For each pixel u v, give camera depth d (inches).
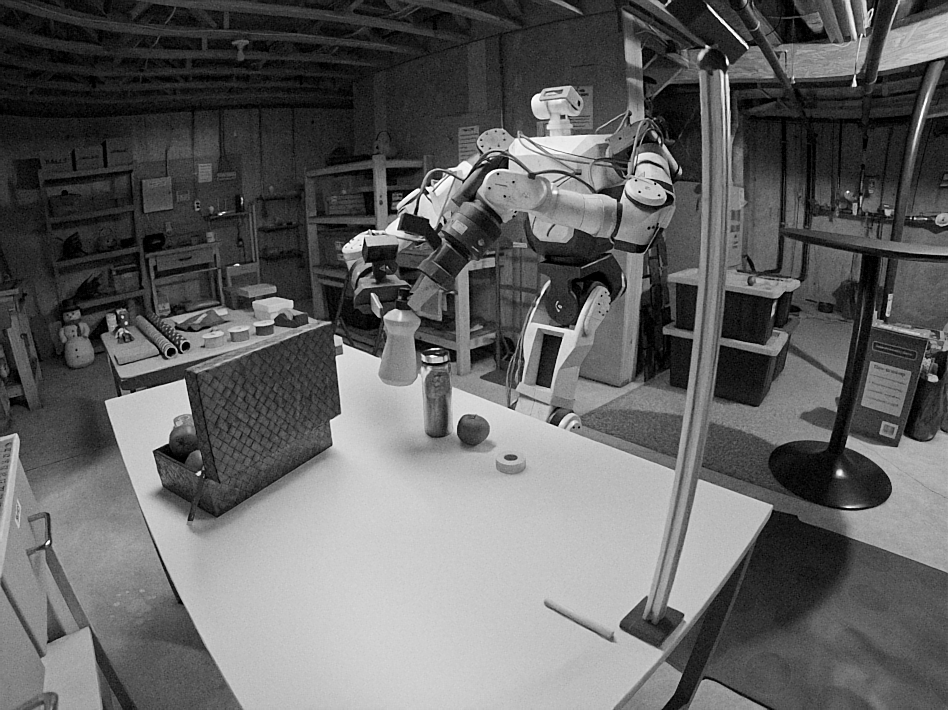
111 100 143.01
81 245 164.77
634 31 103.88
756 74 112.34
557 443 40.08
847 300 183.84
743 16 64.36
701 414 17.71
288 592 24.42
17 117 139.46
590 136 43.76
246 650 20.24
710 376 17.30
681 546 19.99
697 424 17.91
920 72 98.28
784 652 45.94
